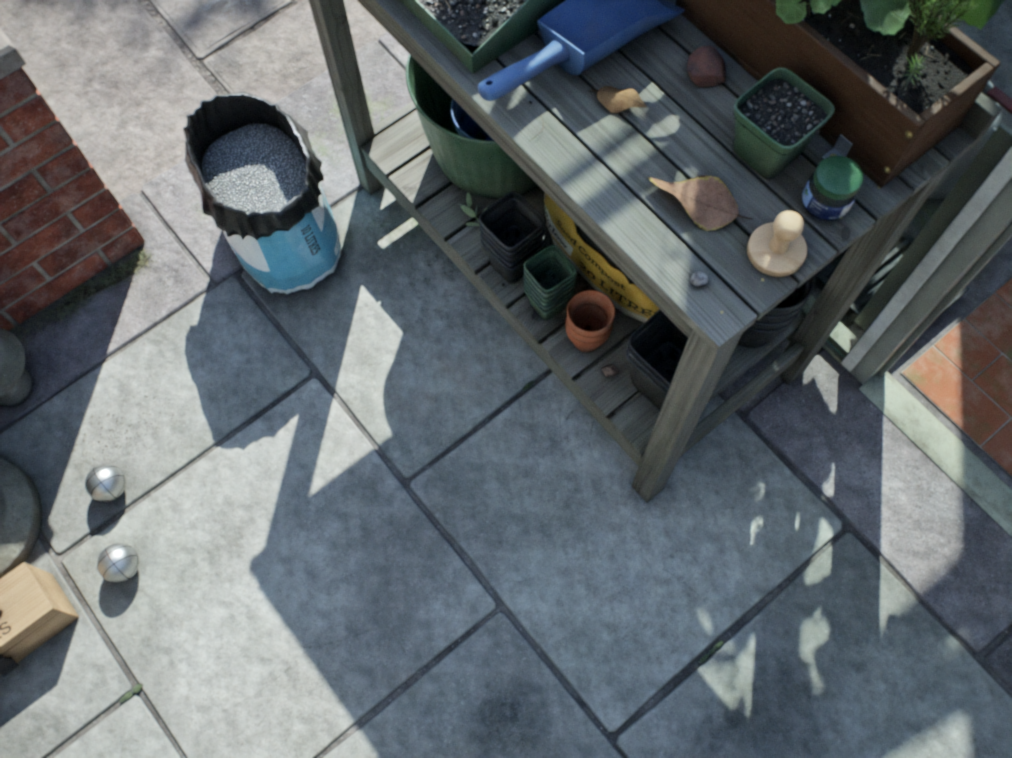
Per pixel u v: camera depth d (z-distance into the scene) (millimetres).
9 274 1881
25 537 1803
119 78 2382
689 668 1735
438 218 1885
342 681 1732
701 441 1891
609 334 1705
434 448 1896
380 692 1724
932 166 1204
